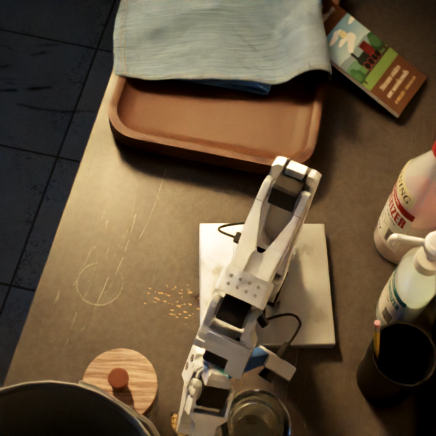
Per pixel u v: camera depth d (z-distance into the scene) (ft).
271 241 2.933
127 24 3.917
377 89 3.875
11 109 7.393
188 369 2.752
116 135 3.679
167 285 3.423
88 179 3.654
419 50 4.130
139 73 3.779
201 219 3.587
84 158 3.707
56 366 3.229
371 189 3.711
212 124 3.733
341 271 3.501
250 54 3.873
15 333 6.366
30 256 6.693
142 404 2.840
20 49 7.734
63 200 6.965
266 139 3.709
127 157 3.722
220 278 2.611
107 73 7.652
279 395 3.222
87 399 2.429
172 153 3.654
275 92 3.842
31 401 2.481
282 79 3.775
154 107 3.761
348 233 3.593
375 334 2.864
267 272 2.612
